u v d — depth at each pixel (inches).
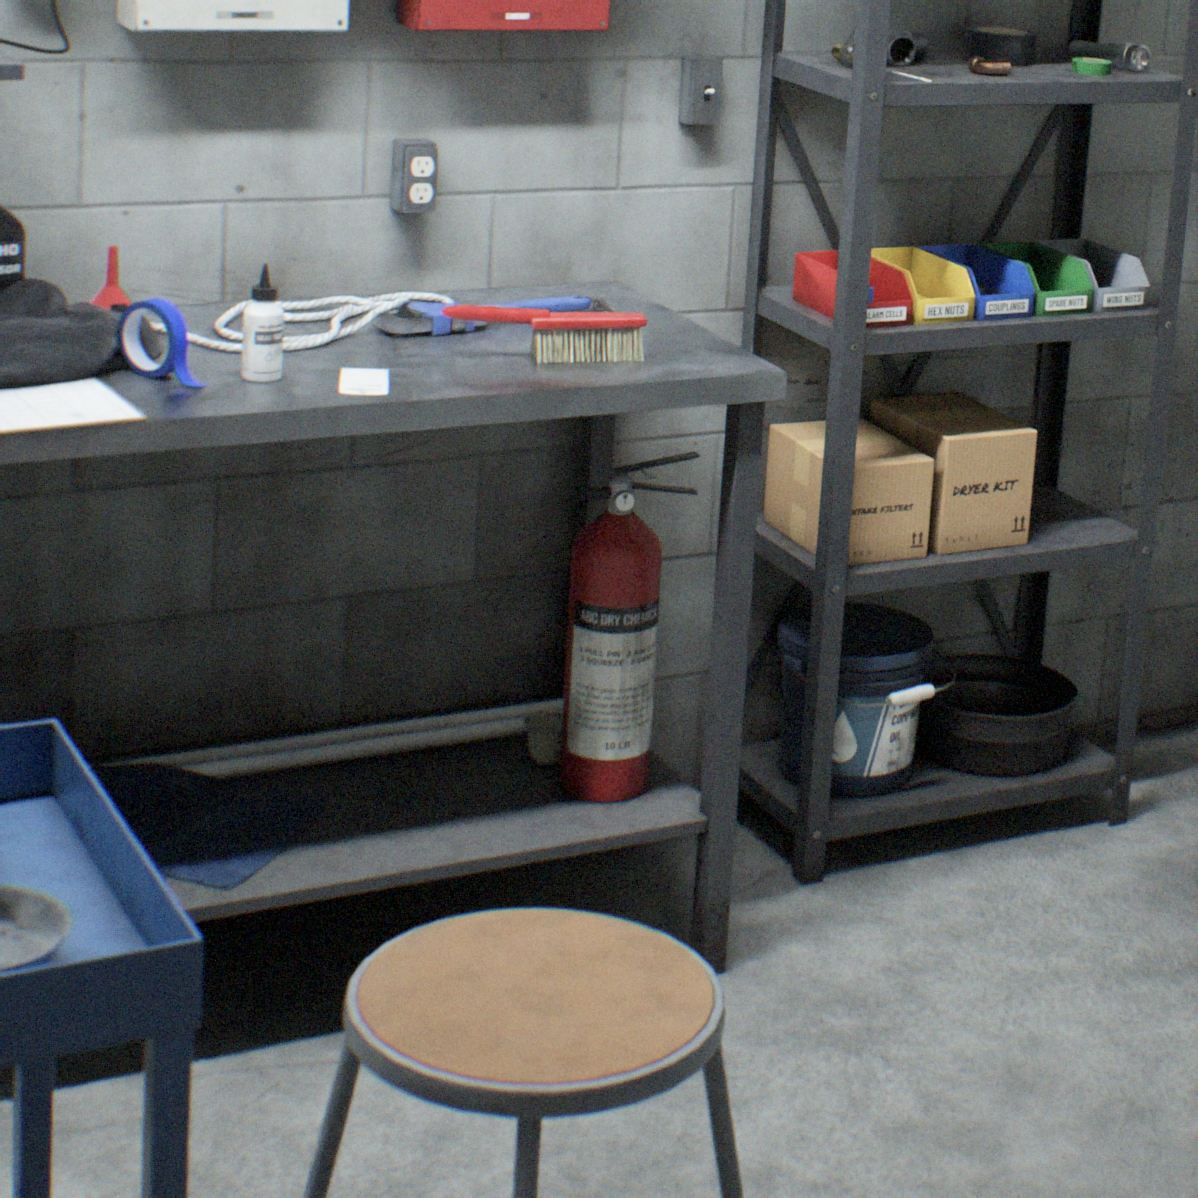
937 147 171.97
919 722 173.44
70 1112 130.79
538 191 157.61
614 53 158.44
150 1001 78.99
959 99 156.97
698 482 167.47
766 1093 138.09
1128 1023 148.61
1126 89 163.32
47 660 147.44
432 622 159.57
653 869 162.67
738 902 159.26
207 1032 139.37
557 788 150.56
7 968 79.35
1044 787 170.99
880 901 160.96
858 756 165.29
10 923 83.78
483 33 153.76
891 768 166.62
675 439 165.97
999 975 152.93
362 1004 96.02
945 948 155.65
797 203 167.24
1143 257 182.71
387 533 156.85
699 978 100.03
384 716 159.12
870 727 165.00
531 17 151.31
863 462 161.00
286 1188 125.97
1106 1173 133.26
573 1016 96.44
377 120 151.39
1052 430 180.95
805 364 169.94
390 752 152.97
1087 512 175.79
